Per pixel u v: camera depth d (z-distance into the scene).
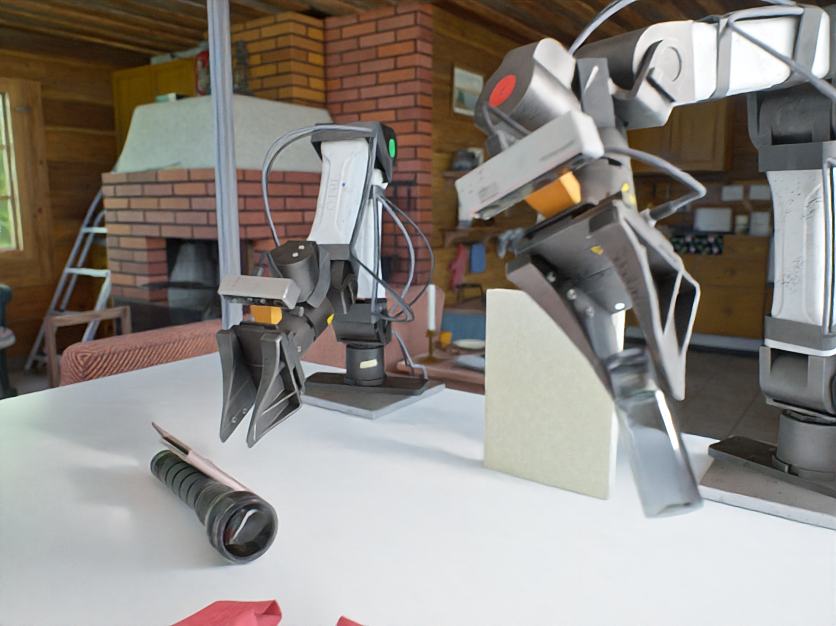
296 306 0.788
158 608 0.500
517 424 0.733
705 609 0.499
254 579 0.539
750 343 4.916
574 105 0.440
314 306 0.799
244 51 3.615
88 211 4.820
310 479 0.736
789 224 0.635
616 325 0.652
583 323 0.431
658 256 0.407
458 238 4.232
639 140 5.395
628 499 0.686
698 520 0.640
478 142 4.323
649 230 0.401
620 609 0.499
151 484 0.723
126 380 1.151
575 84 0.449
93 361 1.440
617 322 0.652
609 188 0.435
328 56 4.079
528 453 0.730
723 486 0.685
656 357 0.401
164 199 3.519
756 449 0.762
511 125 0.418
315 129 0.859
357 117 4.011
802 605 0.504
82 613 0.494
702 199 5.477
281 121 3.750
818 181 0.604
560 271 0.446
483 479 0.736
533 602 0.508
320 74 4.086
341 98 4.063
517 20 4.073
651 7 3.805
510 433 0.740
